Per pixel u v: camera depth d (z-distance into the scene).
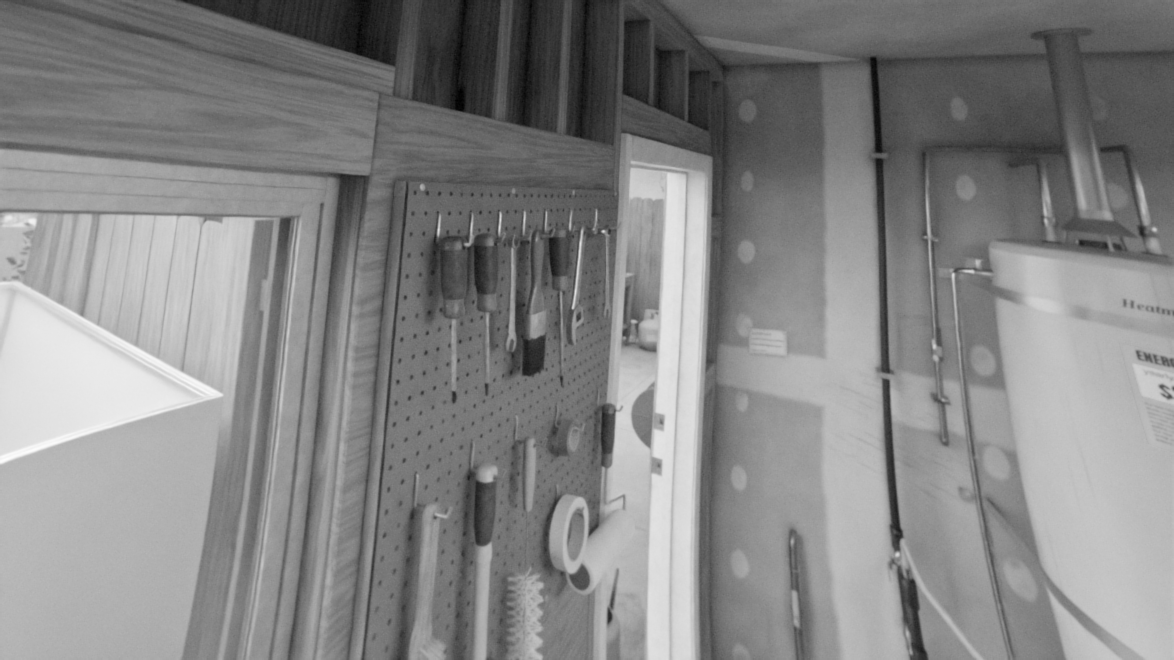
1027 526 1.705
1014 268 1.539
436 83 0.959
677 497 1.910
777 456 2.072
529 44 1.229
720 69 2.529
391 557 0.624
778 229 2.297
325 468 0.619
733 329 2.281
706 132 2.221
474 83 0.987
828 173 2.253
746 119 2.480
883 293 1.985
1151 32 1.617
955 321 1.659
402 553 0.640
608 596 2.465
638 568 2.661
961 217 1.972
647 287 7.065
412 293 0.699
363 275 0.665
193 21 0.522
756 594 1.992
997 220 1.914
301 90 0.612
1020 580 1.691
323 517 0.604
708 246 2.128
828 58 2.294
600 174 1.286
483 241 0.777
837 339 2.078
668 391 2.018
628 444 4.037
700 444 1.955
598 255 1.193
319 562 0.592
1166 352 1.287
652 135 1.624
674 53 2.024
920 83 2.153
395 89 0.757
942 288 1.948
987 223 1.927
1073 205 1.587
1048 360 1.429
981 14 1.593
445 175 0.813
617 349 1.285
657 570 1.879
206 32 0.533
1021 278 1.515
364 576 0.604
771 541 2.009
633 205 7.435
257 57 0.581
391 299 0.682
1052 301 1.432
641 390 5.203
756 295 2.272
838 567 1.896
